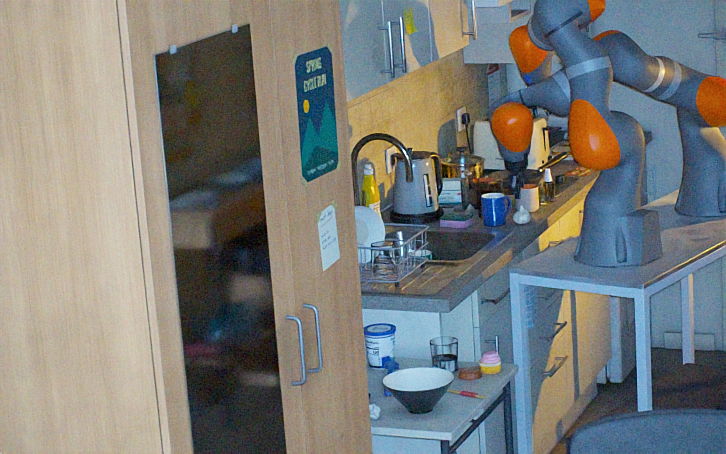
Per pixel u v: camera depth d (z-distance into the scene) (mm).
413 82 6434
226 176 3795
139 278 3537
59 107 3512
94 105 3479
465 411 4689
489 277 5414
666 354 7330
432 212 6001
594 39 5635
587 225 5374
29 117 3545
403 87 6348
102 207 3530
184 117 3619
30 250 3623
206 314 3730
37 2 3472
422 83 6516
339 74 4330
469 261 5471
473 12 5988
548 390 6116
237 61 3826
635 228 5309
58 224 3580
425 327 5144
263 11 3942
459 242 5835
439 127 6688
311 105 4186
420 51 5661
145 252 3518
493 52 6861
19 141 3568
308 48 4163
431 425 4605
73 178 3539
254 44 3907
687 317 6322
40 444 3736
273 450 4042
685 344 6352
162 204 3555
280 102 4035
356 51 5195
